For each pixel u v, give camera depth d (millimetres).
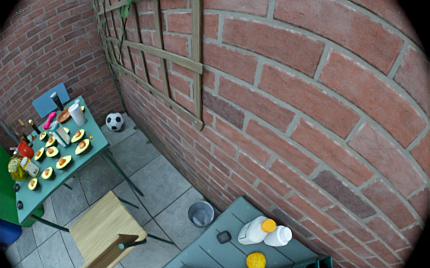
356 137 195
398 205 138
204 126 574
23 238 597
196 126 589
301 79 233
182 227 1026
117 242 329
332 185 283
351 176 232
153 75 656
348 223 276
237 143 485
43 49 694
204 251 460
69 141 584
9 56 419
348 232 287
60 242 755
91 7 810
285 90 269
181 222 1051
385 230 171
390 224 159
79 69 1108
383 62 104
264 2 188
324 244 395
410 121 95
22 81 653
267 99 314
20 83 642
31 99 813
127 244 372
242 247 470
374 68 122
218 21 278
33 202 373
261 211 621
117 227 613
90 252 495
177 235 984
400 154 125
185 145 839
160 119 910
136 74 811
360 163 205
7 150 701
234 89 368
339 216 296
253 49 265
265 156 420
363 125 176
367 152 185
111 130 1643
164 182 1264
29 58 616
